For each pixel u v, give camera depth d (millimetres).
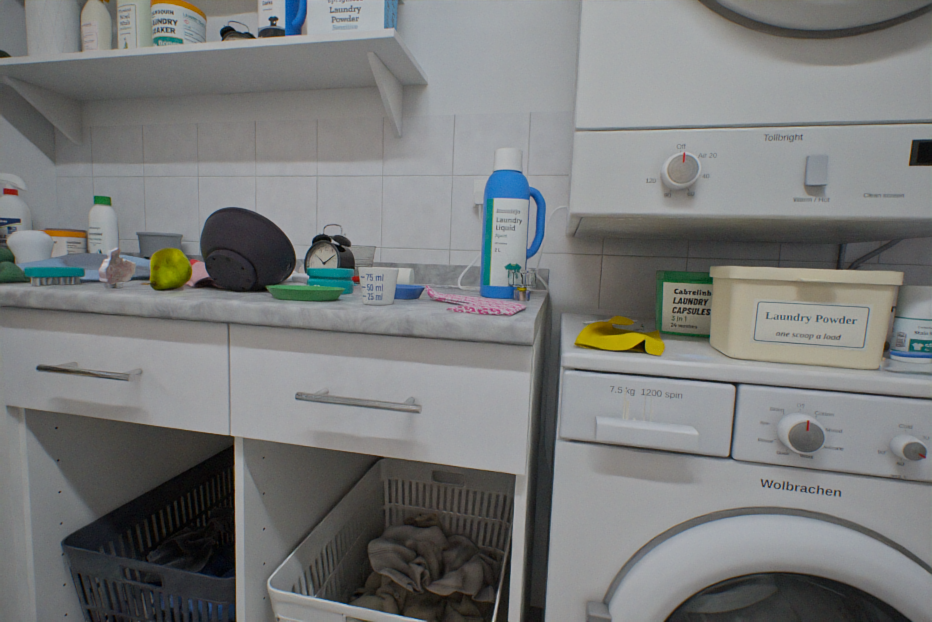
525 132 1170
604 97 626
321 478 966
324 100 1283
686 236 959
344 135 1276
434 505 1228
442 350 607
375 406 590
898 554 529
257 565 766
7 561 824
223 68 1162
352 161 1278
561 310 1194
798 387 568
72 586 905
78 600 919
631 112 621
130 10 1202
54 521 865
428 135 1225
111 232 1191
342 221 1301
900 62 551
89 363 738
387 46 1008
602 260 1158
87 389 744
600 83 626
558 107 1151
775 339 593
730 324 613
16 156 1394
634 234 957
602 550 627
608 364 601
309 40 1004
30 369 767
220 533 1235
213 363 687
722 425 576
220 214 769
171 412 712
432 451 623
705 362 583
